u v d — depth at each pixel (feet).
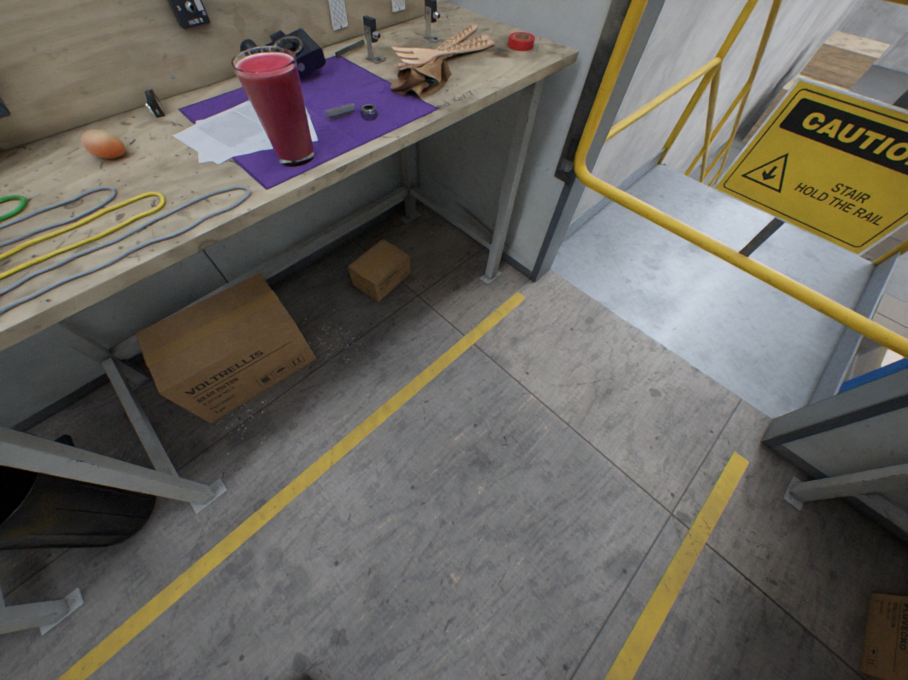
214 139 2.110
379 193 5.463
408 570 3.316
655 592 3.249
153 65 2.230
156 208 1.757
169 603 3.161
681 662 2.994
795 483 3.758
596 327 4.818
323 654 2.992
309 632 3.068
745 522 3.568
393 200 5.352
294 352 4.114
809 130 2.263
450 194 5.464
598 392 4.306
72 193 1.835
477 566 3.340
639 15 2.525
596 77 3.042
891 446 3.072
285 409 4.141
